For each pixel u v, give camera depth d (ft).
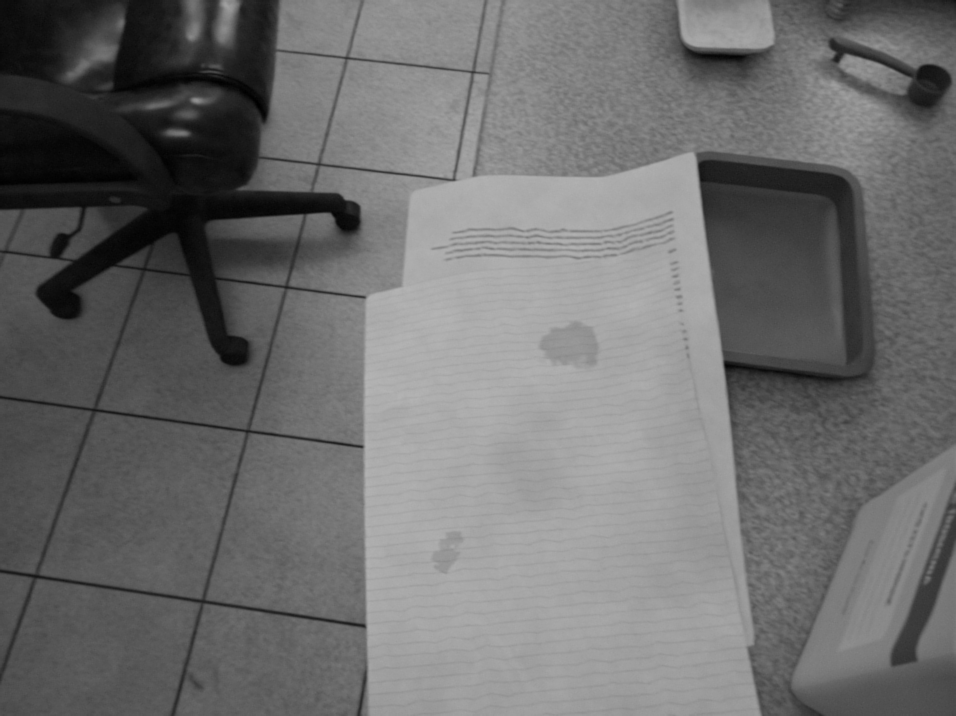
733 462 1.755
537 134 2.171
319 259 5.472
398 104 6.028
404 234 5.555
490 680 1.605
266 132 5.918
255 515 4.751
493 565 1.695
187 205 5.159
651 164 2.062
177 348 5.196
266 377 5.114
